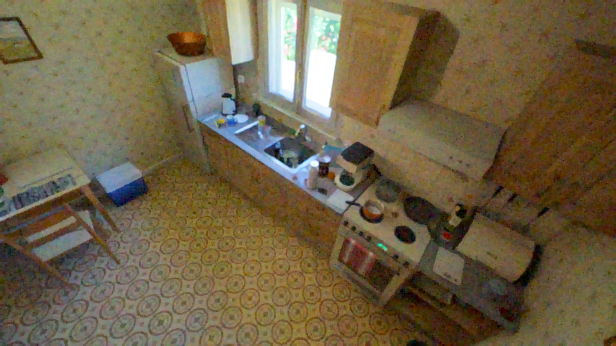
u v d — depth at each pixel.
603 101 0.943
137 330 1.948
